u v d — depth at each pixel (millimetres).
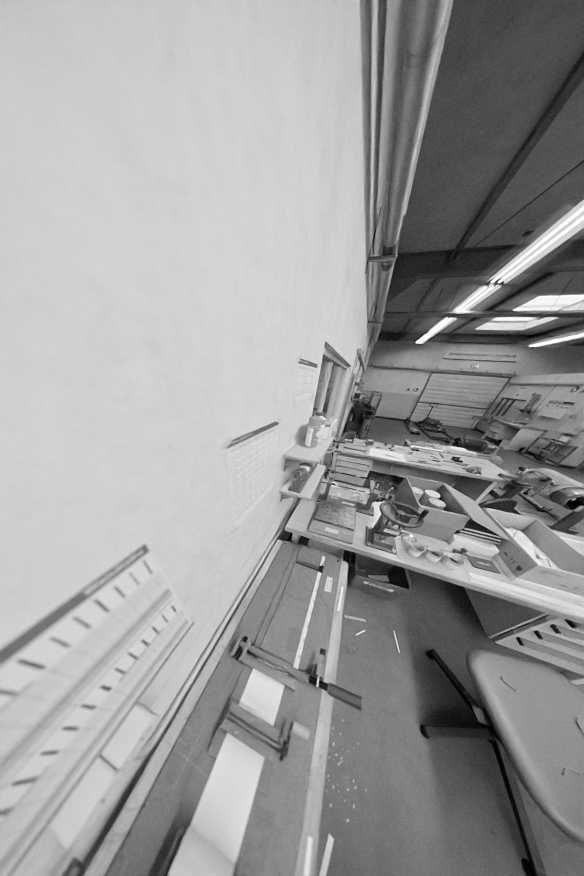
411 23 457
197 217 234
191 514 392
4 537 167
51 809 294
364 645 1153
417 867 631
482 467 2176
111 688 333
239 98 238
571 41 1004
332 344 1094
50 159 135
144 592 337
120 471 240
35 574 194
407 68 520
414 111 597
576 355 5915
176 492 336
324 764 501
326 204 528
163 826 415
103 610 274
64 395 175
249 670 636
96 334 183
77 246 157
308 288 582
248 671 634
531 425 5386
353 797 729
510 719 682
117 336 198
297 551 1084
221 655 677
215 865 361
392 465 2917
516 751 625
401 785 759
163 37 166
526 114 1278
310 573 968
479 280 3233
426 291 3754
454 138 1431
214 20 193
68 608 231
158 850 394
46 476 180
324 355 1201
